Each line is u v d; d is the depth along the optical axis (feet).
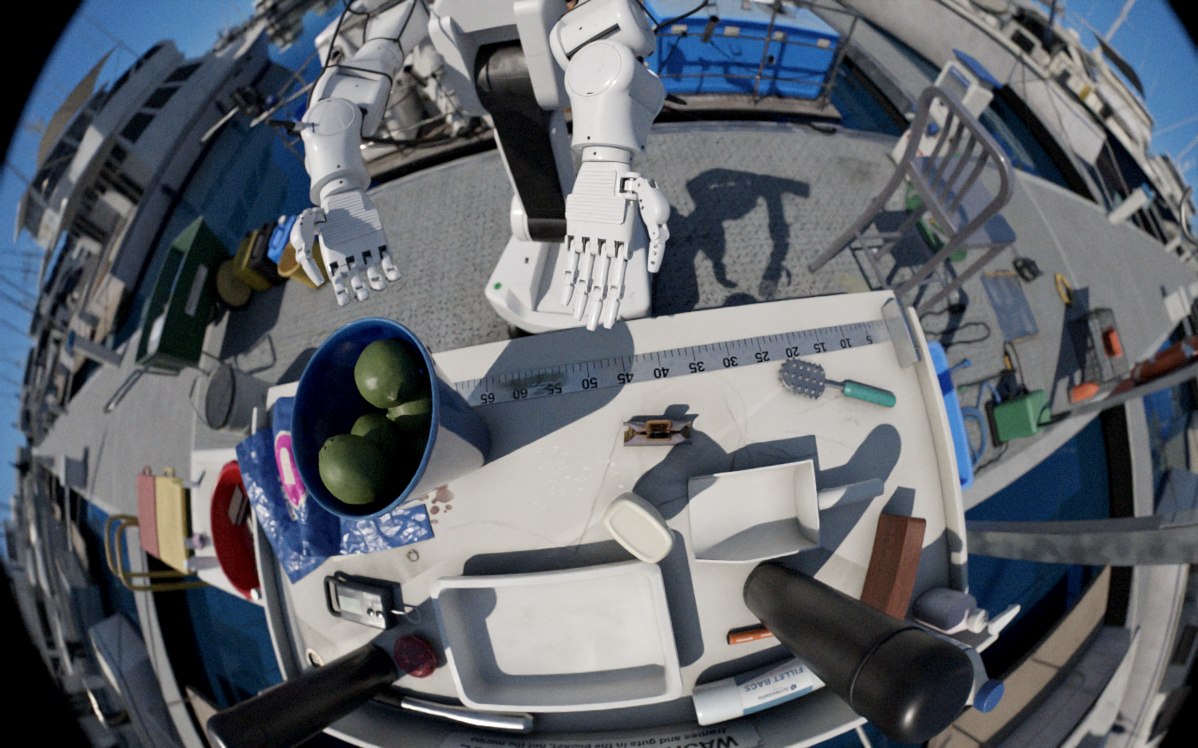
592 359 1.673
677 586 1.363
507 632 1.299
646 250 3.865
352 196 1.010
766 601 1.073
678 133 6.000
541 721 1.155
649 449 1.545
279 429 1.397
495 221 5.479
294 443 0.803
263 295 5.435
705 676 1.221
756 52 5.399
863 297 1.731
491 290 3.672
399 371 0.896
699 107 6.276
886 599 1.096
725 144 5.891
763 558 1.192
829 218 5.341
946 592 1.123
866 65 7.995
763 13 4.819
